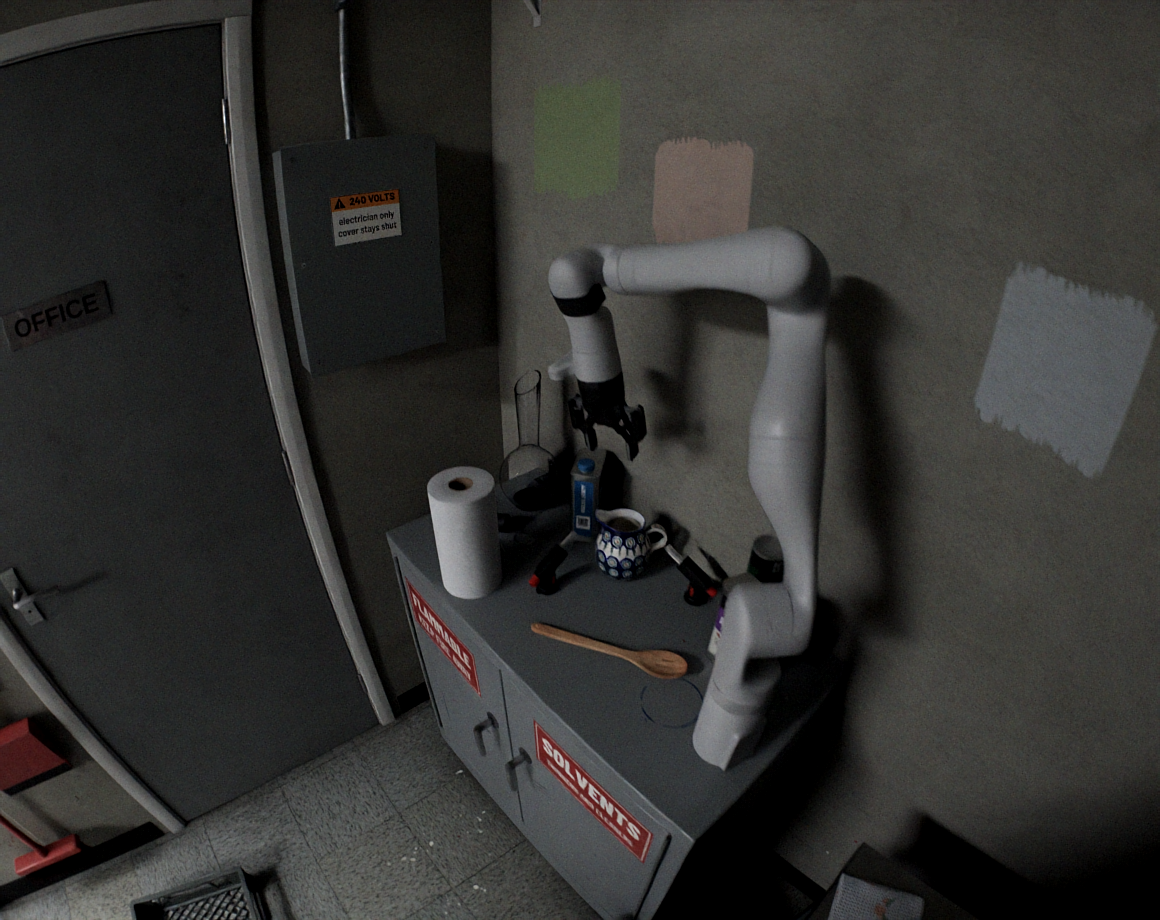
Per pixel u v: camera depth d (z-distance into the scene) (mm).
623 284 713
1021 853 683
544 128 1031
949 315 606
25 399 709
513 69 1027
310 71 834
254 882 1171
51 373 733
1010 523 621
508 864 1345
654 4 725
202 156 781
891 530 778
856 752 959
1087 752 568
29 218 598
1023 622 634
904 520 755
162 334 872
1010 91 427
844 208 662
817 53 586
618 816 815
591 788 853
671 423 1073
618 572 1081
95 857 1055
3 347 645
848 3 517
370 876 1269
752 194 761
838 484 830
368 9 835
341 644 1492
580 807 936
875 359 713
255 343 1018
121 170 686
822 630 946
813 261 536
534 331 1308
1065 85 373
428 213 1067
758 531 994
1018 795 680
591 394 874
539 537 1234
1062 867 611
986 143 480
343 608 1431
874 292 678
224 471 1074
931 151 538
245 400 1051
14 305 636
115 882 1041
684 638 984
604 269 721
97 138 627
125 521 941
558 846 1180
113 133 644
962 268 570
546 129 1028
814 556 599
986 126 470
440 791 1539
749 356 881
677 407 1046
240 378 1024
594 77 884
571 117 966
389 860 1321
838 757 1002
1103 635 533
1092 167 393
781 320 629
